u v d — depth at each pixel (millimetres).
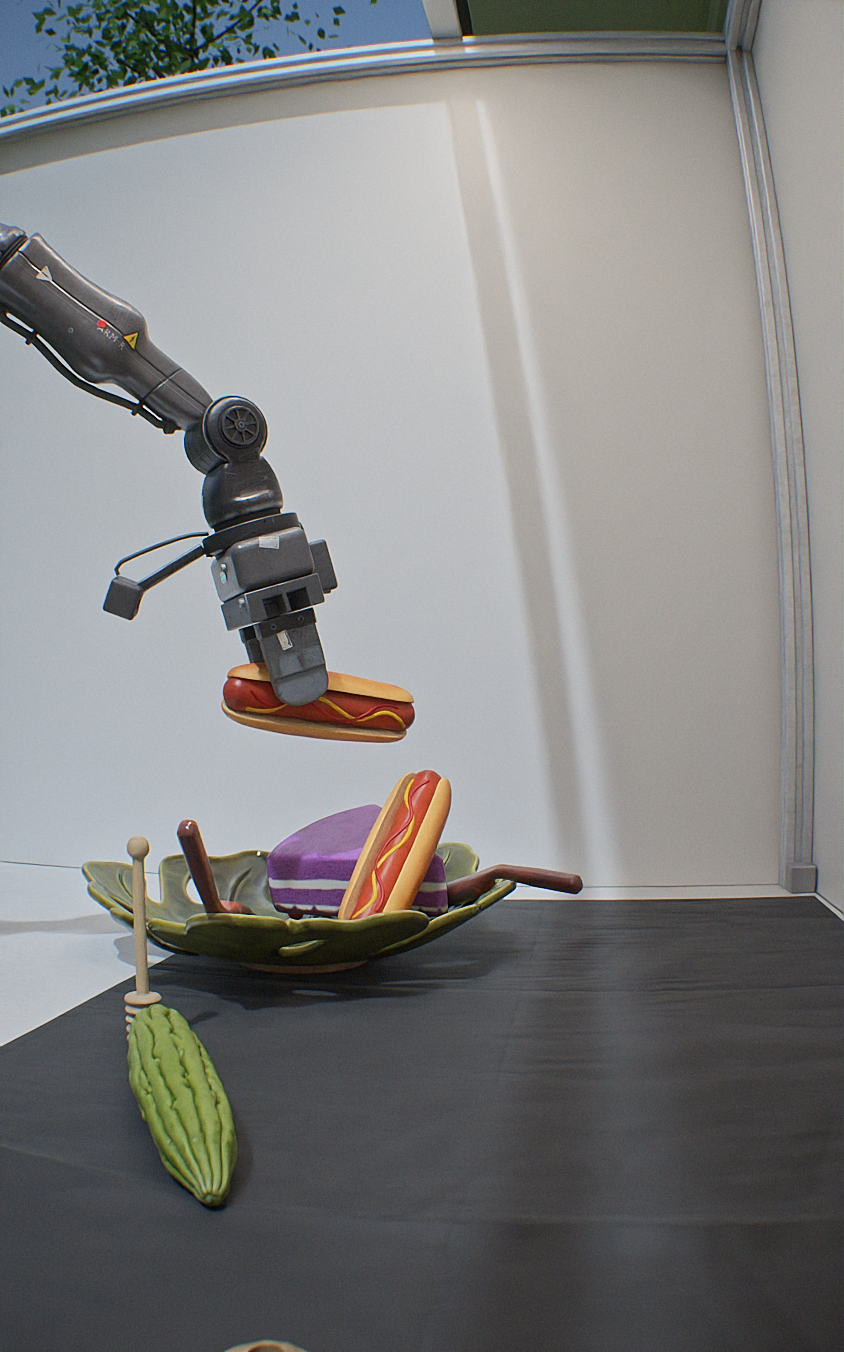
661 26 1656
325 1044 529
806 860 987
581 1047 520
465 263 1091
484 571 1077
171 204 1151
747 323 1041
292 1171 363
